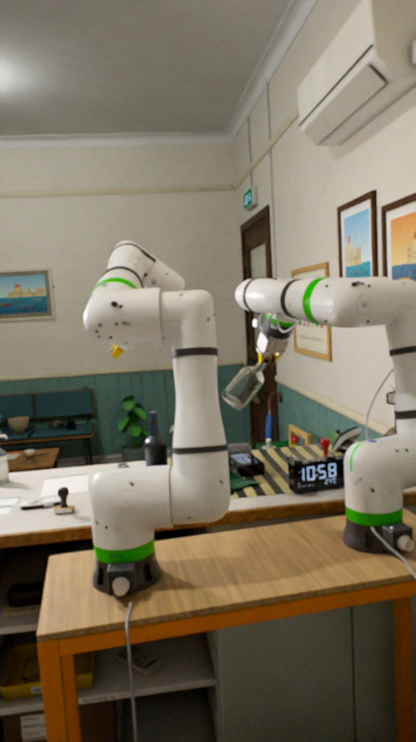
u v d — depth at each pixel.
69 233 5.282
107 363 5.453
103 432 5.511
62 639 1.118
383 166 2.297
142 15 3.105
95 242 5.321
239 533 1.534
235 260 5.508
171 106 4.545
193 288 5.484
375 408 2.548
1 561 2.027
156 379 5.523
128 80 3.978
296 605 1.212
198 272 5.474
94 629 1.126
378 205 2.368
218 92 4.303
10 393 5.358
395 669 1.697
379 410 2.507
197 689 2.111
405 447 1.401
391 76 1.909
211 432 1.261
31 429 5.228
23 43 3.346
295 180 3.491
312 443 3.510
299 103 2.660
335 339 2.994
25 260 5.257
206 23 3.235
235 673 1.692
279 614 1.206
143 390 5.518
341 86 2.171
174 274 1.718
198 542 1.491
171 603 1.193
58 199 5.238
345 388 2.901
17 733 1.762
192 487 1.241
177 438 1.276
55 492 1.875
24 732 1.763
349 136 2.579
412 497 1.682
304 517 1.668
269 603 1.197
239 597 1.201
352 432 2.153
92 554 1.456
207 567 1.347
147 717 1.981
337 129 2.460
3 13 3.002
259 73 3.959
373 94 2.061
